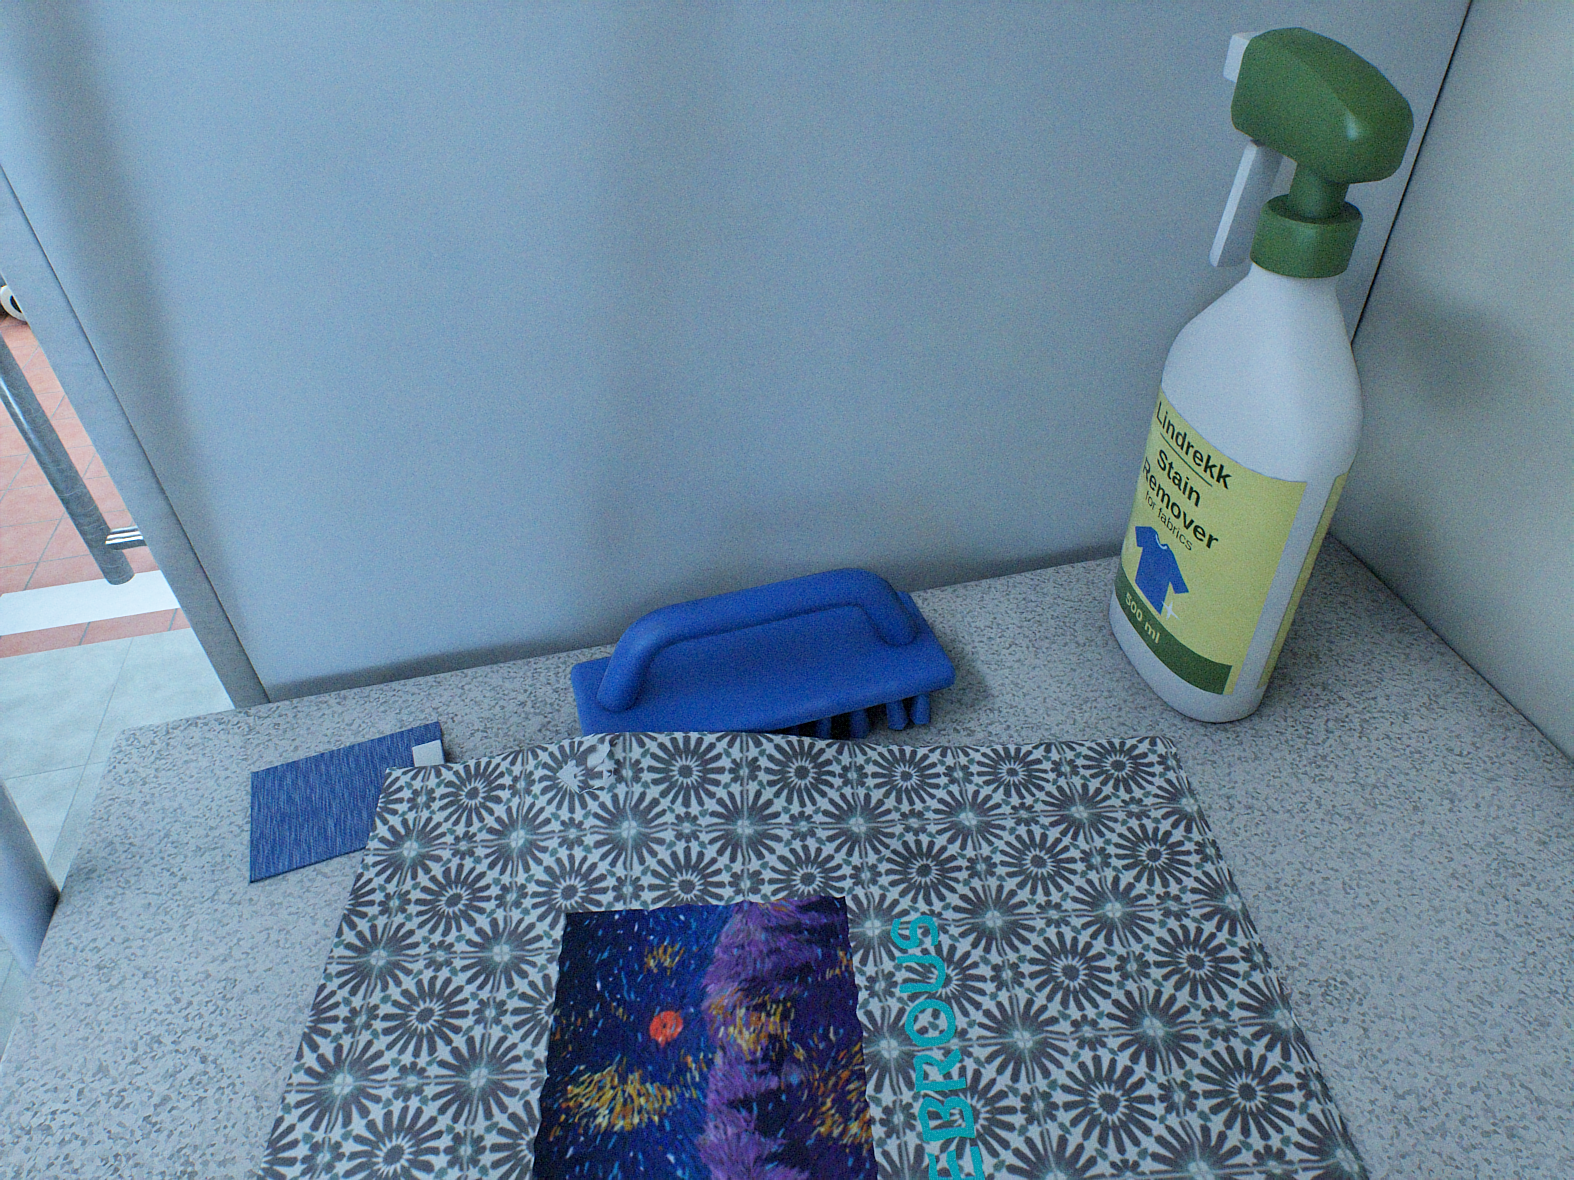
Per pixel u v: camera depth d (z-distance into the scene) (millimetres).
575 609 521
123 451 420
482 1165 328
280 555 464
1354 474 545
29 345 2798
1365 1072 344
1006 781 439
